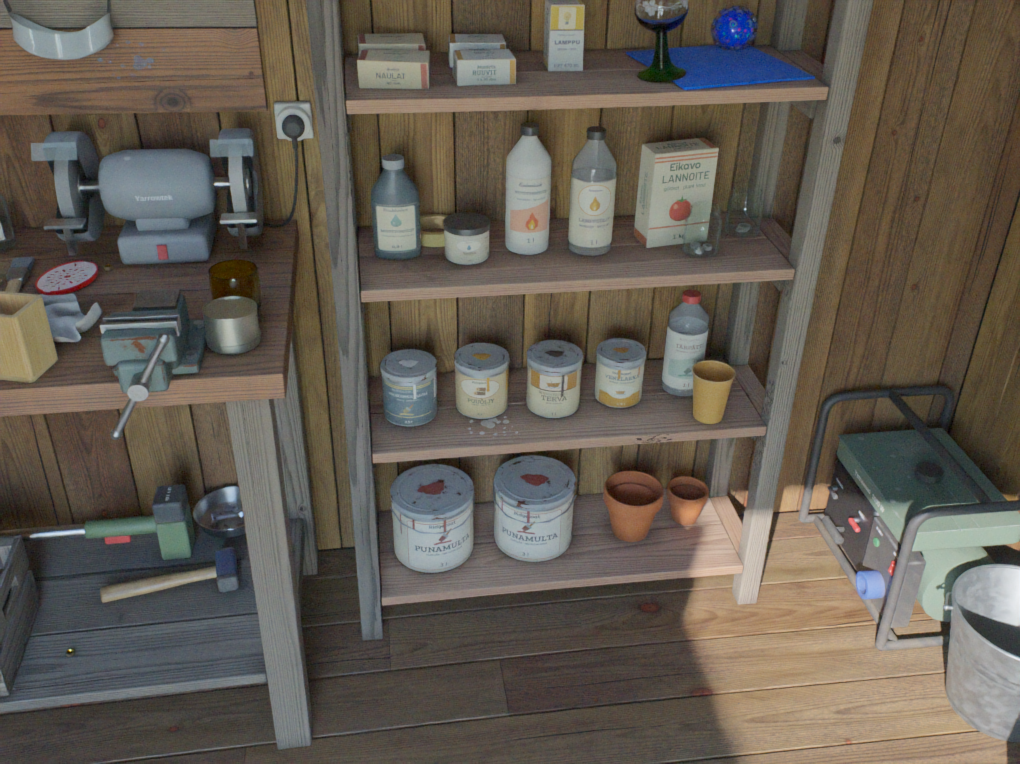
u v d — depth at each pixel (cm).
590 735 209.1
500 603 240.1
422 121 200.8
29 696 190.0
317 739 207.1
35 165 194.5
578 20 180.2
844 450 246.5
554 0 181.1
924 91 213.8
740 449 256.8
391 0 188.4
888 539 228.3
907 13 204.6
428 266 194.0
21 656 196.8
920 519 210.5
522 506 225.9
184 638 202.4
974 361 250.7
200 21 183.5
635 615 237.8
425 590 226.0
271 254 192.2
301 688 196.9
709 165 198.0
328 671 222.0
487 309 224.9
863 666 226.8
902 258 234.3
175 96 189.5
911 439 248.5
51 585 214.5
